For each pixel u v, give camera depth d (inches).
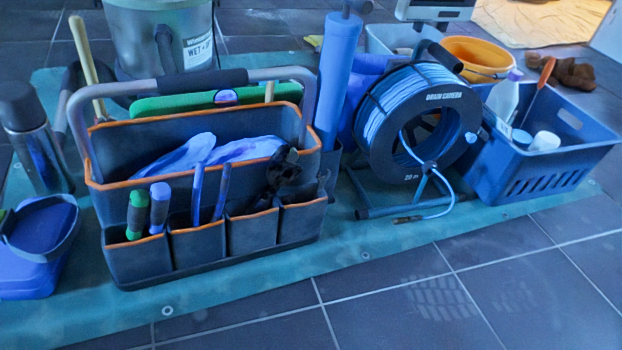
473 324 29.24
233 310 27.90
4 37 53.69
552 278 33.32
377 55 40.52
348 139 41.22
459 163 41.96
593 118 39.98
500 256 34.51
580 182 41.44
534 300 31.44
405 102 30.14
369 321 28.48
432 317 29.29
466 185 41.18
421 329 28.47
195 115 30.67
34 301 26.58
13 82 27.71
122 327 25.94
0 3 61.89
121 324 26.09
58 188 32.30
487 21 81.24
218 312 27.66
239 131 33.57
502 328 29.25
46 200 28.72
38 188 31.72
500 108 40.76
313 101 29.71
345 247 33.21
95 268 29.03
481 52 49.55
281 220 29.72
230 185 27.84
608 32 74.95
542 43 75.50
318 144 29.30
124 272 26.45
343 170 40.34
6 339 24.51
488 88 43.06
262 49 59.80
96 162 26.12
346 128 40.36
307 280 30.45
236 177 27.54
